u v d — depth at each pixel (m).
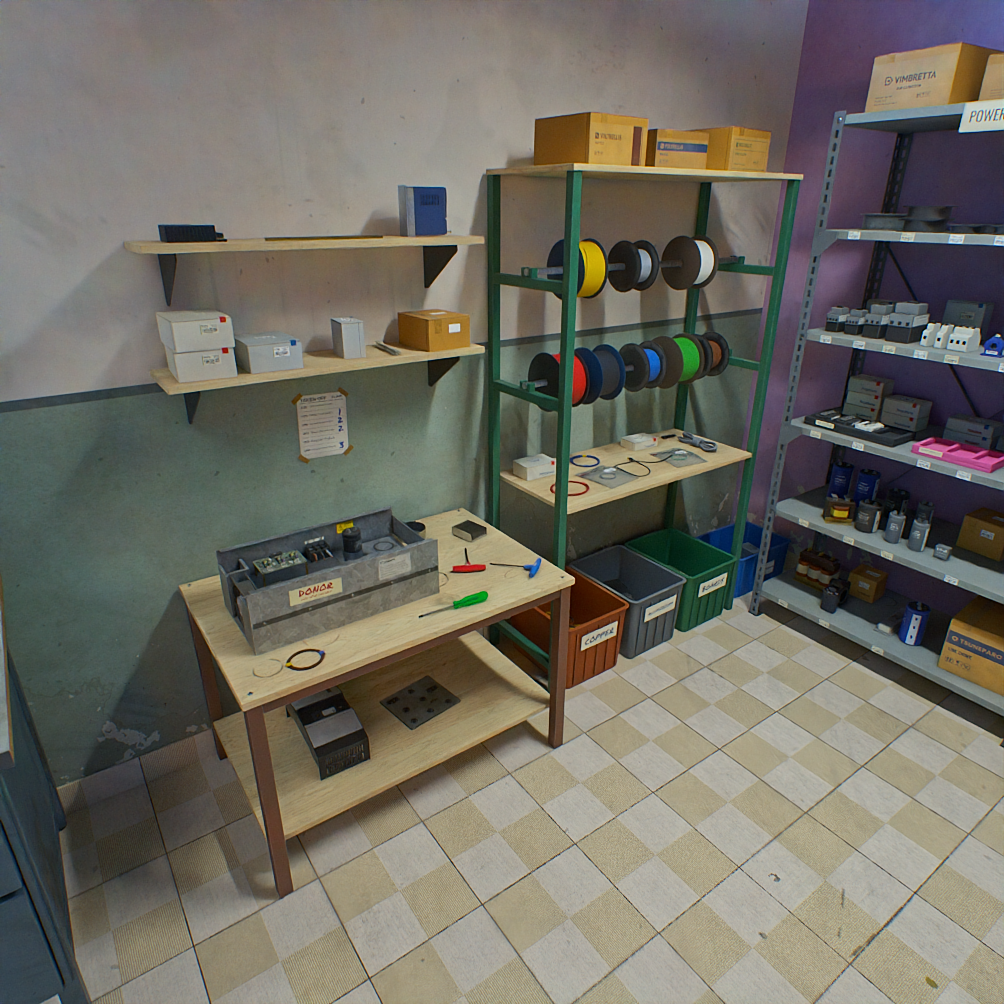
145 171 1.558
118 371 1.657
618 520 2.948
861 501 2.510
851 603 2.748
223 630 1.701
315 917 1.661
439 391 2.208
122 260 1.588
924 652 2.448
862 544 2.437
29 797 1.434
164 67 1.516
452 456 2.322
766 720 2.307
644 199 2.447
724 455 2.620
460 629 1.768
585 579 2.640
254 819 1.925
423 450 2.246
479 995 1.499
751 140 2.190
